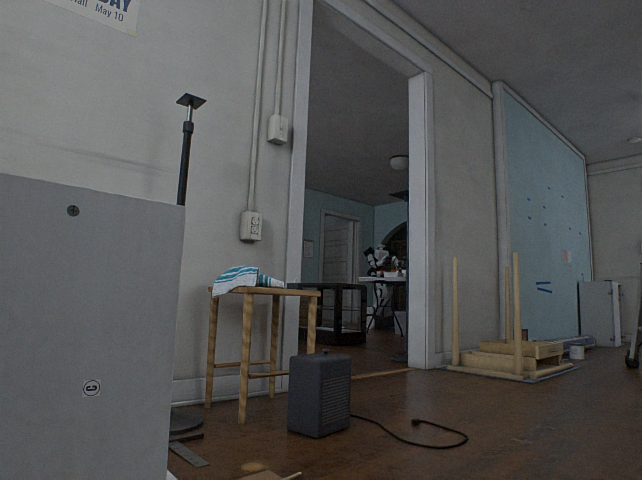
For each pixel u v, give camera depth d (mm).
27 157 1219
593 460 1027
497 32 2890
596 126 4299
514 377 2194
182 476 882
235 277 1429
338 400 1254
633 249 4927
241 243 1715
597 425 1345
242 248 1716
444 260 2769
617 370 2574
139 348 550
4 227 459
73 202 511
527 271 3537
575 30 2799
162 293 579
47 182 493
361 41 2507
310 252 7138
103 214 535
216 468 936
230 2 1779
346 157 5651
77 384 495
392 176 6419
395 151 5351
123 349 536
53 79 1284
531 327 3499
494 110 3522
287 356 1799
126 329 541
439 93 2936
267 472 913
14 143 1198
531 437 1223
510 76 3454
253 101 1819
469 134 3191
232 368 1633
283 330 1806
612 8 2547
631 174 5036
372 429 1284
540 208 3896
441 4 2644
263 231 1795
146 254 569
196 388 1507
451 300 2786
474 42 3024
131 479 525
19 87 1216
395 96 3911
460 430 1291
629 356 2702
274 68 1917
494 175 3432
